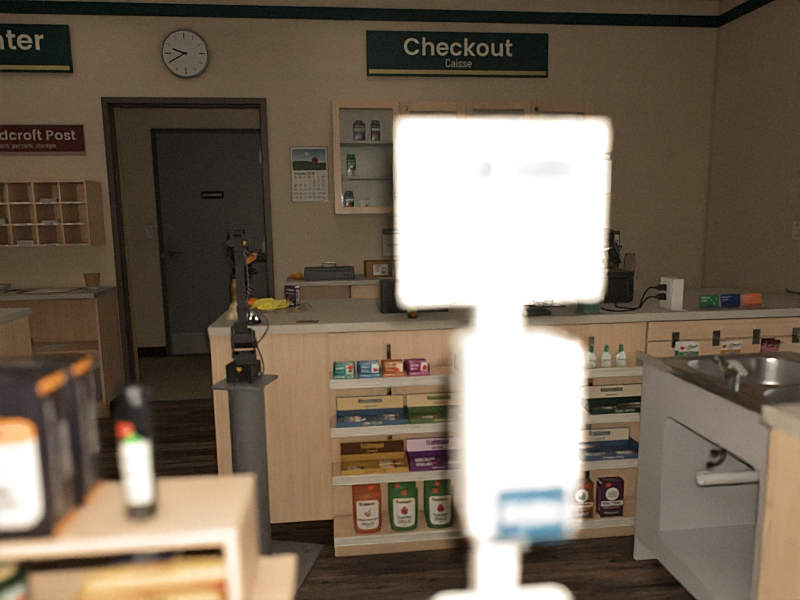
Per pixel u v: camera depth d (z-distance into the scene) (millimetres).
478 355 518
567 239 594
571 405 530
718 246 4495
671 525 2309
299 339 2340
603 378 2488
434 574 2245
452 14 4195
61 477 810
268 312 2581
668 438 2253
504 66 4267
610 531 2485
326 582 2205
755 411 1597
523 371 520
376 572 2262
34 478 775
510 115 4338
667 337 2485
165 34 4024
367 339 2355
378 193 4317
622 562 2305
